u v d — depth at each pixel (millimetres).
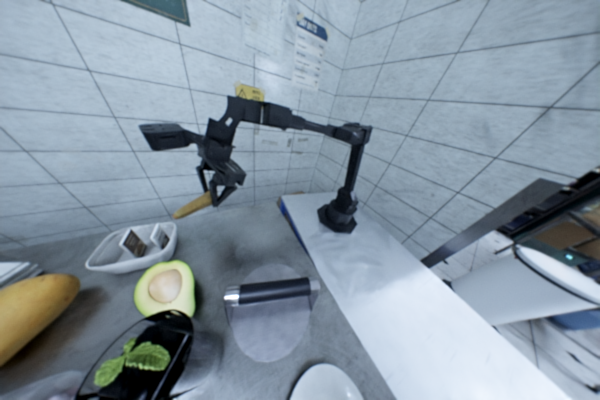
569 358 884
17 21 314
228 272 262
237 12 488
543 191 335
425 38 482
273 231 374
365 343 285
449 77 449
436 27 452
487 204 424
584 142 283
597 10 250
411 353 282
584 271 1756
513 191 377
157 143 160
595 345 778
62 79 393
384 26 587
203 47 502
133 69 451
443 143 494
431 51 475
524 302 774
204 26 471
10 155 422
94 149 515
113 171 583
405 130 595
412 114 562
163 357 89
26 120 401
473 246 1840
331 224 595
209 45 506
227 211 404
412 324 330
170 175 710
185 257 269
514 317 830
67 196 551
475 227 453
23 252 216
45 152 456
